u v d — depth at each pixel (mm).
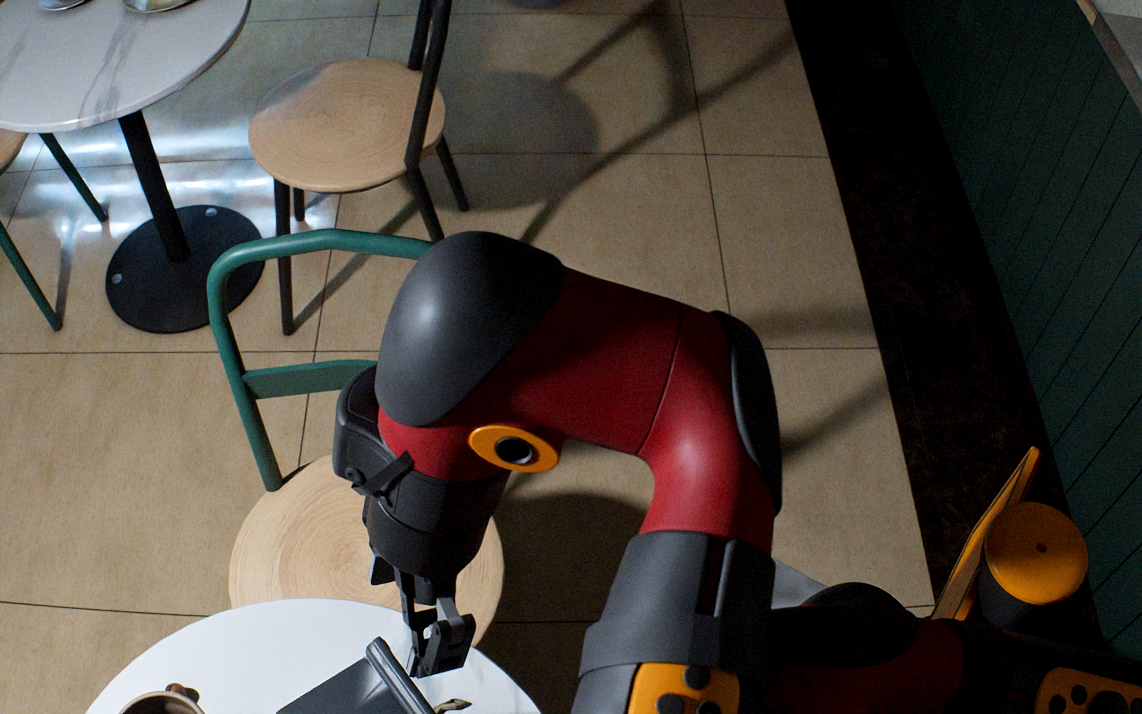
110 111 1601
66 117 1590
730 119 2722
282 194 1927
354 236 1216
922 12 2710
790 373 2229
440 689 1064
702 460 501
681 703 442
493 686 1070
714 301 2340
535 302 498
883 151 2681
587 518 1999
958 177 2531
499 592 1416
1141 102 1414
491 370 496
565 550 1956
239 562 1413
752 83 2821
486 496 585
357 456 586
